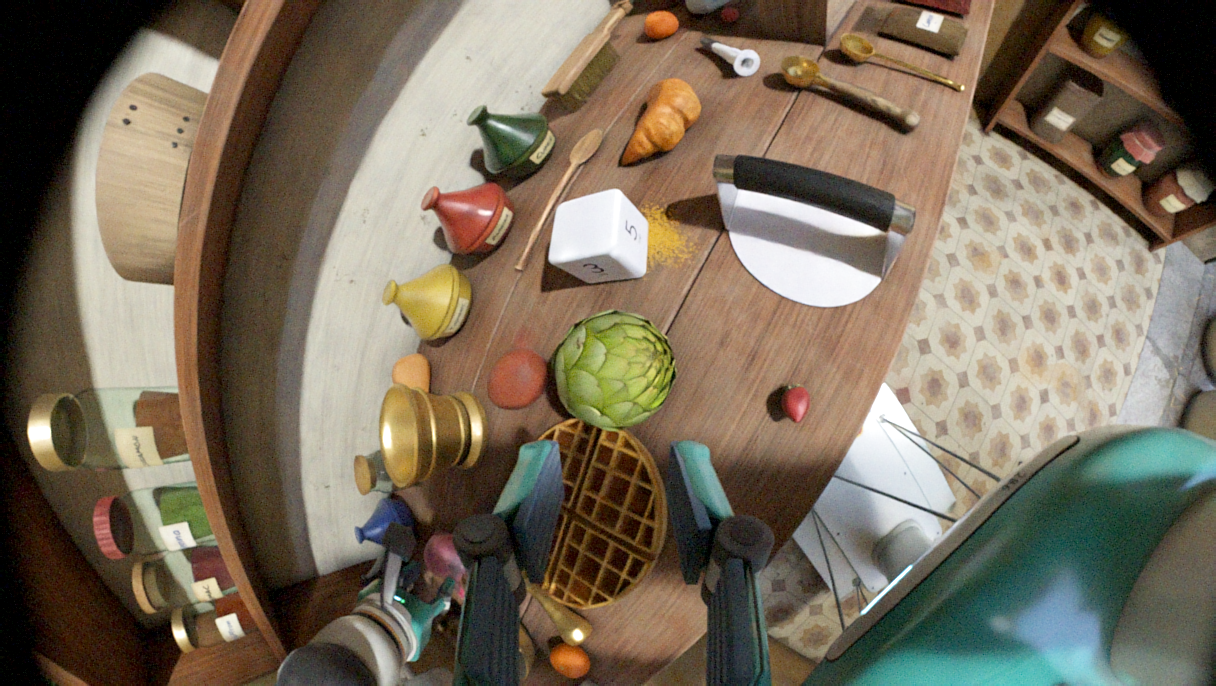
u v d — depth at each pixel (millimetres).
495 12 153
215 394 148
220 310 138
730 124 224
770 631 1048
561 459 316
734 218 241
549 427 345
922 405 770
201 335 94
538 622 388
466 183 343
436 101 211
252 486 253
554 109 316
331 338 306
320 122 127
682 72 230
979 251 561
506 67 232
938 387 733
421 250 360
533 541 82
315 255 223
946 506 631
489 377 304
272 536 303
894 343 197
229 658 167
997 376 603
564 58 270
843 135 176
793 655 971
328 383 333
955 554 129
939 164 136
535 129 261
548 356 339
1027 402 540
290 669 81
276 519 306
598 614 342
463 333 402
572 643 317
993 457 631
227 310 151
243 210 116
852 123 168
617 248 229
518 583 78
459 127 264
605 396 216
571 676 329
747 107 211
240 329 175
